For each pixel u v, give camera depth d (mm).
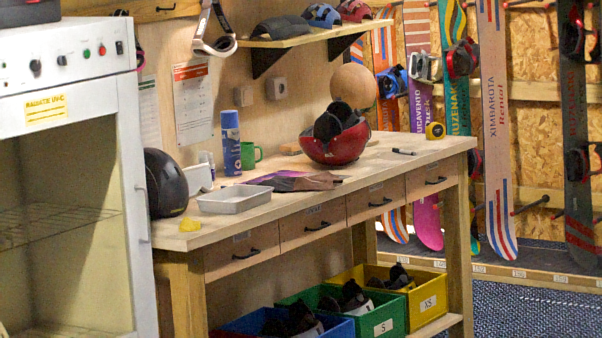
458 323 5762
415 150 5470
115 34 4078
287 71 5634
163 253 4400
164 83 5058
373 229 5986
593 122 7031
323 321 5280
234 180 5118
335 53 5823
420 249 7428
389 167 5180
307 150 5216
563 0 6713
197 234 4353
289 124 5668
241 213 4597
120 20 4090
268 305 5636
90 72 4008
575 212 6843
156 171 4556
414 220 7312
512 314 6377
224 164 5171
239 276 5476
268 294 5631
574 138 6821
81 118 3991
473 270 6956
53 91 3898
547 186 7248
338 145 5158
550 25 7068
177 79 5107
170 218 4588
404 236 7609
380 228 8084
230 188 4802
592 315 6291
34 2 4040
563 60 6717
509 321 6283
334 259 5983
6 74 3758
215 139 5306
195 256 4374
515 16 7171
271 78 5533
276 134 5604
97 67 4029
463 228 5690
